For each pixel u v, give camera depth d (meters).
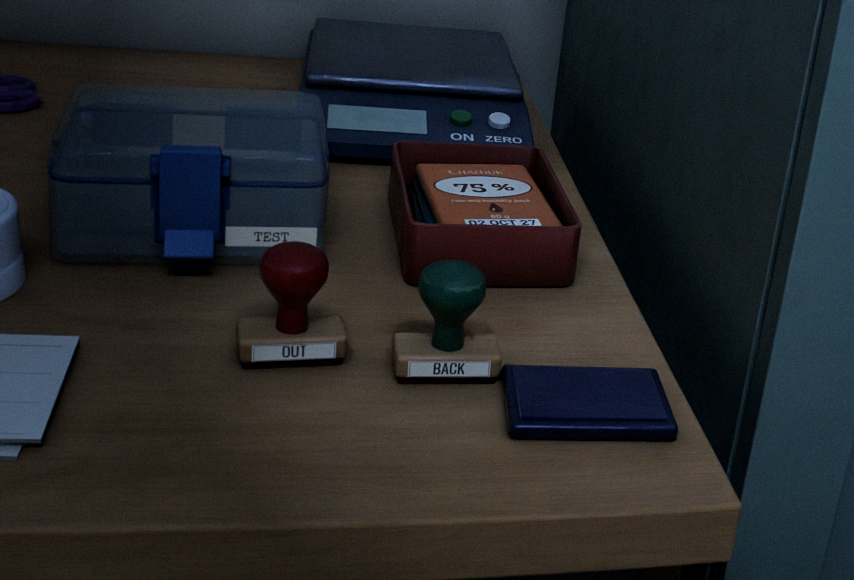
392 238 0.706
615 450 0.535
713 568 0.644
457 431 0.528
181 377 0.526
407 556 0.466
